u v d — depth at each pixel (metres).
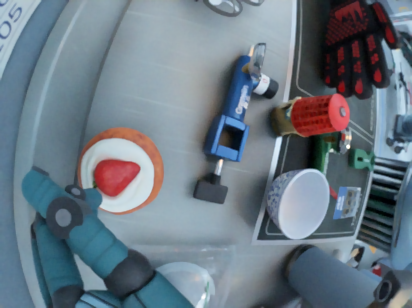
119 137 0.138
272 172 0.243
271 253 0.261
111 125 0.181
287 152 0.248
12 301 0.064
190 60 0.197
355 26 0.178
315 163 0.246
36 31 0.073
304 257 0.247
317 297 0.190
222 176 0.223
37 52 0.088
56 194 0.052
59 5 0.082
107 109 0.178
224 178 0.224
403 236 0.303
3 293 0.055
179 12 0.185
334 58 0.231
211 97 0.209
